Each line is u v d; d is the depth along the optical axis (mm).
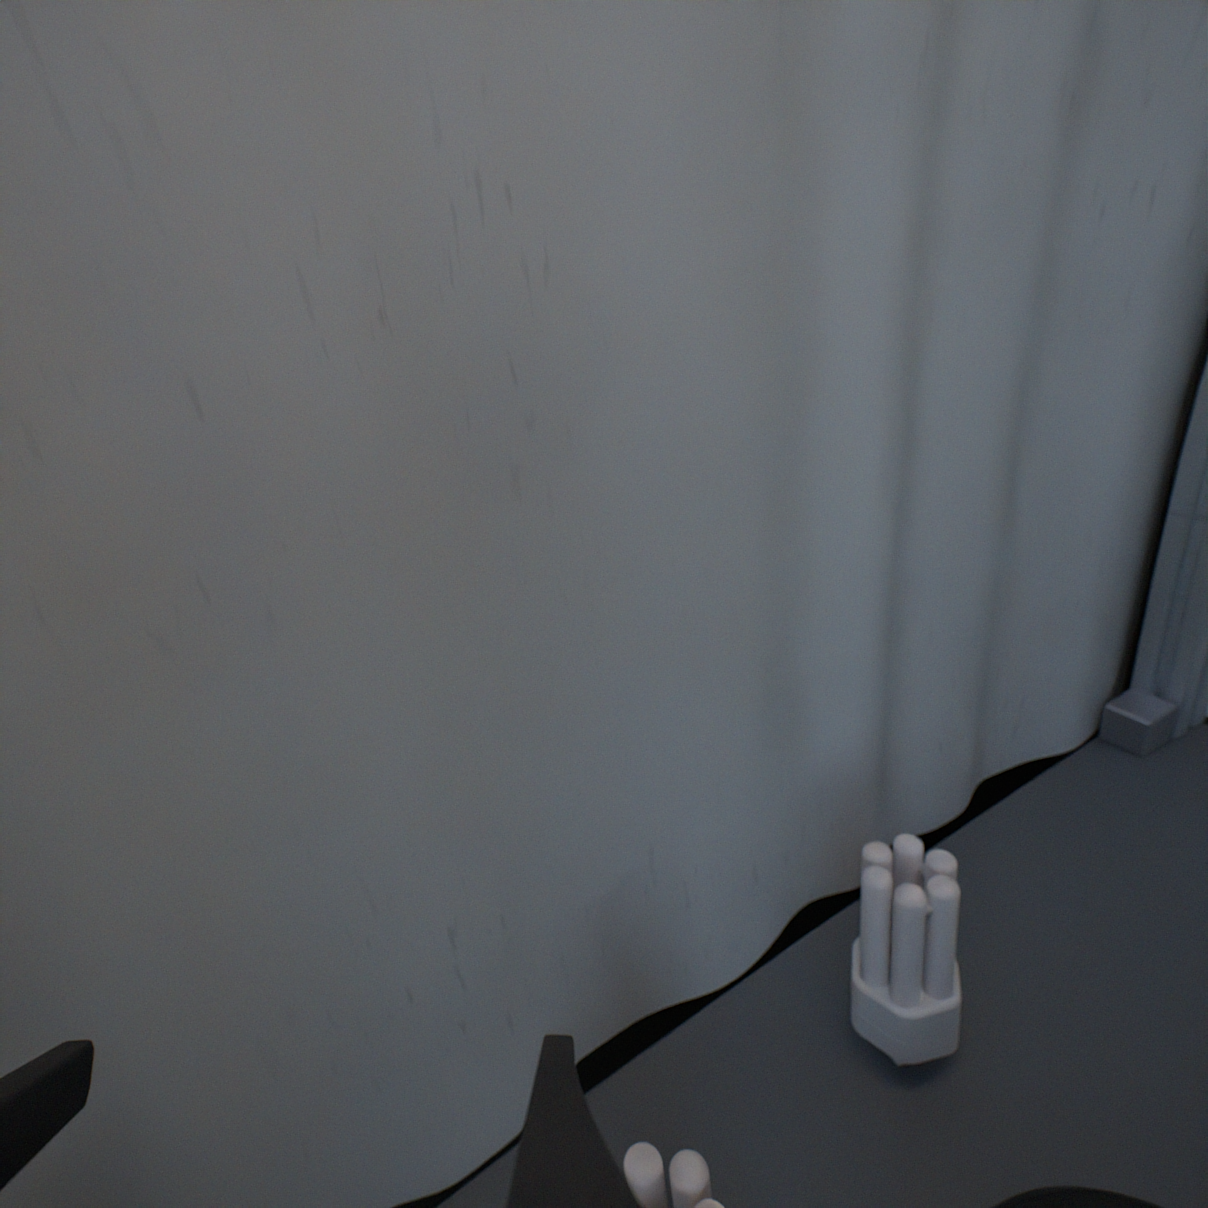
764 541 369
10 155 203
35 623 230
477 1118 384
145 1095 294
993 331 405
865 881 363
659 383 312
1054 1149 379
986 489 442
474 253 264
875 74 322
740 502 351
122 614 244
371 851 309
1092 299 441
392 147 241
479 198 259
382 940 325
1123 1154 378
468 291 267
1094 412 472
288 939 312
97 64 202
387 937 326
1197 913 467
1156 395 488
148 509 240
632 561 337
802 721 437
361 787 298
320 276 238
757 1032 432
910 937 358
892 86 325
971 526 447
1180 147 422
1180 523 528
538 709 339
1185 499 521
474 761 324
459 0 239
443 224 256
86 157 207
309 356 243
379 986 333
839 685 437
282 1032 323
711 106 285
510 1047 384
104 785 254
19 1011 268
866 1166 377
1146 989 434
